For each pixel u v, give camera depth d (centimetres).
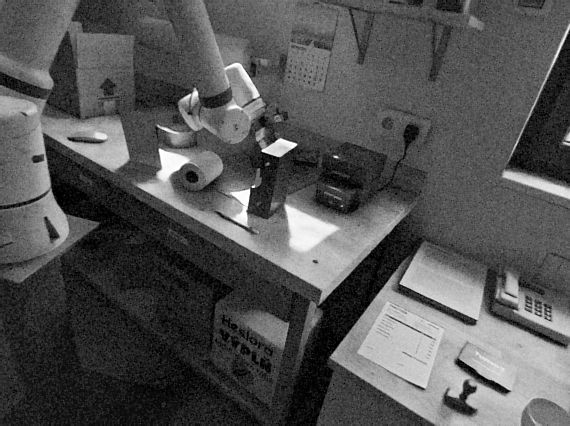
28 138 66.2
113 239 187.0
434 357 79.6
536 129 108.7
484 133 104.6
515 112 98.7
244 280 89.4
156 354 155.0
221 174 109.3
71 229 83.4
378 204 109.0
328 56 123.0
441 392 72.0
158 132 123.1
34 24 73.6
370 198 110.4
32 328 83.0
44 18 74.1
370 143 125.2
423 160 116.9
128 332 162.4
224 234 82.0
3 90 74.1
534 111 107.6
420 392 71.3
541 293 102.2
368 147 126.1
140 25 144.6
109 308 172.6
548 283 106.0
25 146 66.1
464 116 106.2
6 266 69.8
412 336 84.2
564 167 106.5
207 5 144.9
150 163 106.3
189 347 137.2
